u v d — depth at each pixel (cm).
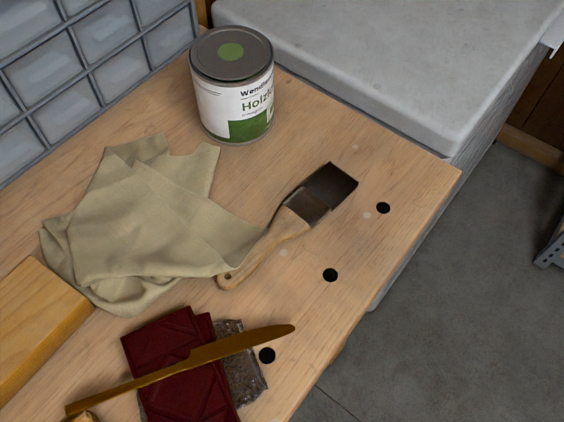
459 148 75.0
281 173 64.5
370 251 58.6
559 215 165.3
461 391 134.3
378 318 144.9
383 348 140.2
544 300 148.9
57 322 49.4
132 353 48.7
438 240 159.3
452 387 134.8
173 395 46.8
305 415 130.3
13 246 58.1
